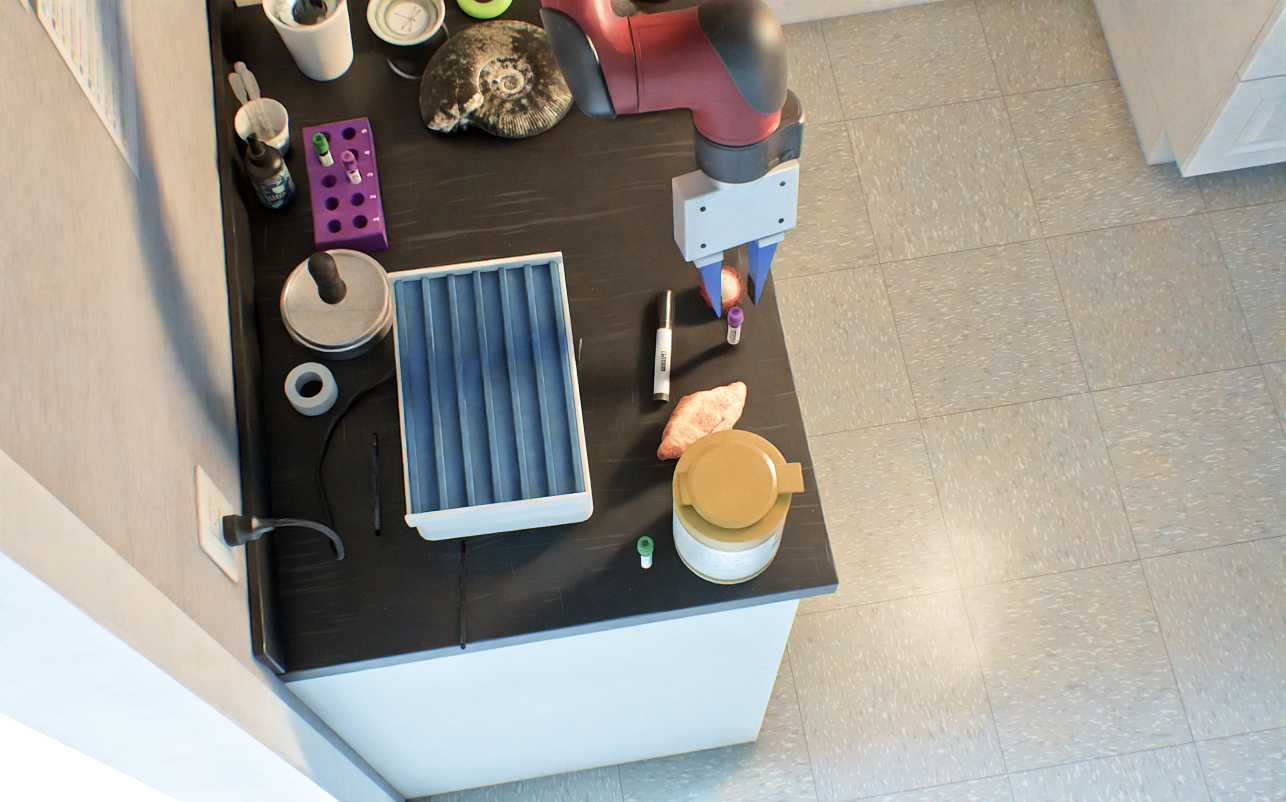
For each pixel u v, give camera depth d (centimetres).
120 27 142.6
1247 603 257.3
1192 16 260.0
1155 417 270.0
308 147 184.7
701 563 162.4
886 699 253.0
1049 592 258.9
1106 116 293.0
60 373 110.4
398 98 191.6
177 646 125.3
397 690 179.8
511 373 164.2
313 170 183.4
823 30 302.0
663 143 188.1
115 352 125.0
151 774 154.2
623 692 200.6
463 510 157.8
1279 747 248.4
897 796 247.1
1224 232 283.1
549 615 166.6
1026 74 296.9
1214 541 261.4
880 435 270.2
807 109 295.4
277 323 180.5
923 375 274.2
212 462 152.7
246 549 161.8
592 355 177.9
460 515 158.4
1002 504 264.9
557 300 167.3
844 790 247.7
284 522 151.2
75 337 115.2
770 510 153.8
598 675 189.3
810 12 300.4
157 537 128.9
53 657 112.0
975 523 263.7
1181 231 283.5
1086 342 275.7
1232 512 263.2
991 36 300.4
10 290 102.8
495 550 169.5
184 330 149.6
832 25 302.3
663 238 183.3
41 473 103.3
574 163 187.4
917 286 280.7
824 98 296.2
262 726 151.1
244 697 145.5
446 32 195.1
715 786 248.5
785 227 160.7
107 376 121.8
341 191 182.3
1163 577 259.3
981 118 293.6
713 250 159.3
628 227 184.0
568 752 233.8
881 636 256.9
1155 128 282.4
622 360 177.5
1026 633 256.4
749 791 248.1
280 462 174.0
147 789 250.8
